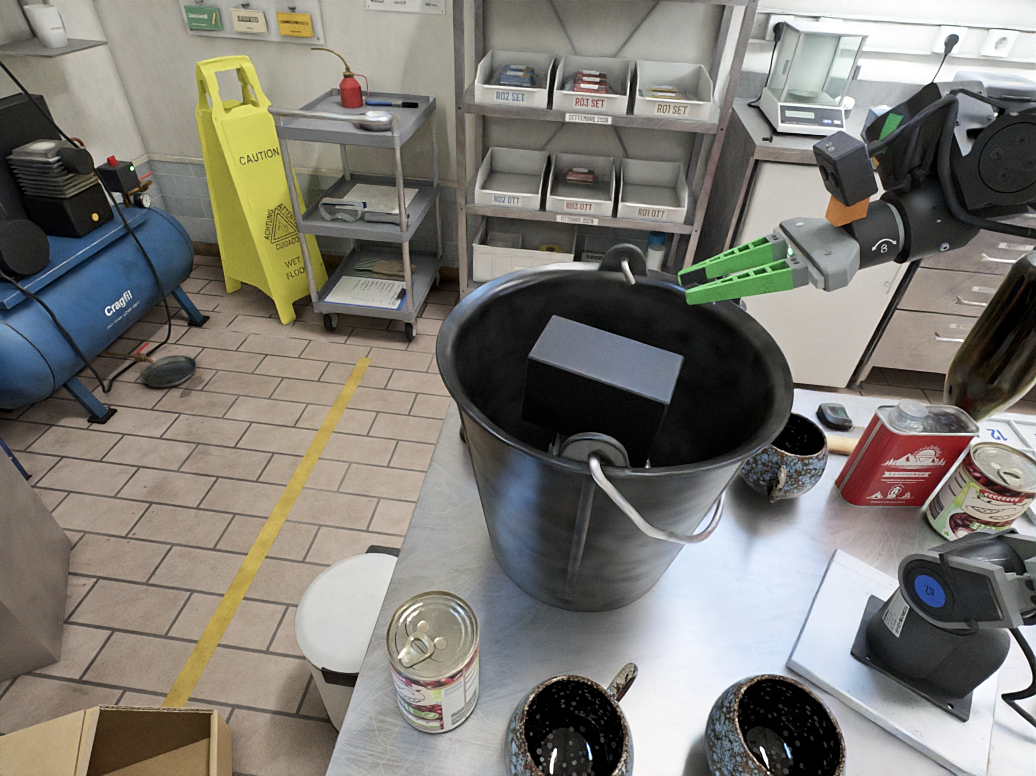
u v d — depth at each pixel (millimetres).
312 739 1260
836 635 579
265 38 2238
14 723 1259
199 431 1960
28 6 1865
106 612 1459
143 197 2191
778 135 1799
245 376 2193
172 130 2525
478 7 2065
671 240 2541
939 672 532
